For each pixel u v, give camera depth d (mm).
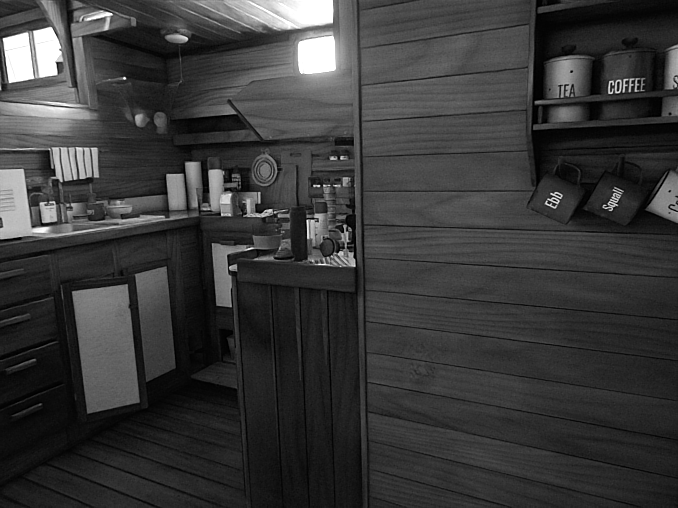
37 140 2696
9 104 2562
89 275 2394
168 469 2166
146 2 2479
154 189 3401
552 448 1240
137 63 3226
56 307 2259
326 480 1581
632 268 1096
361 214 1366
